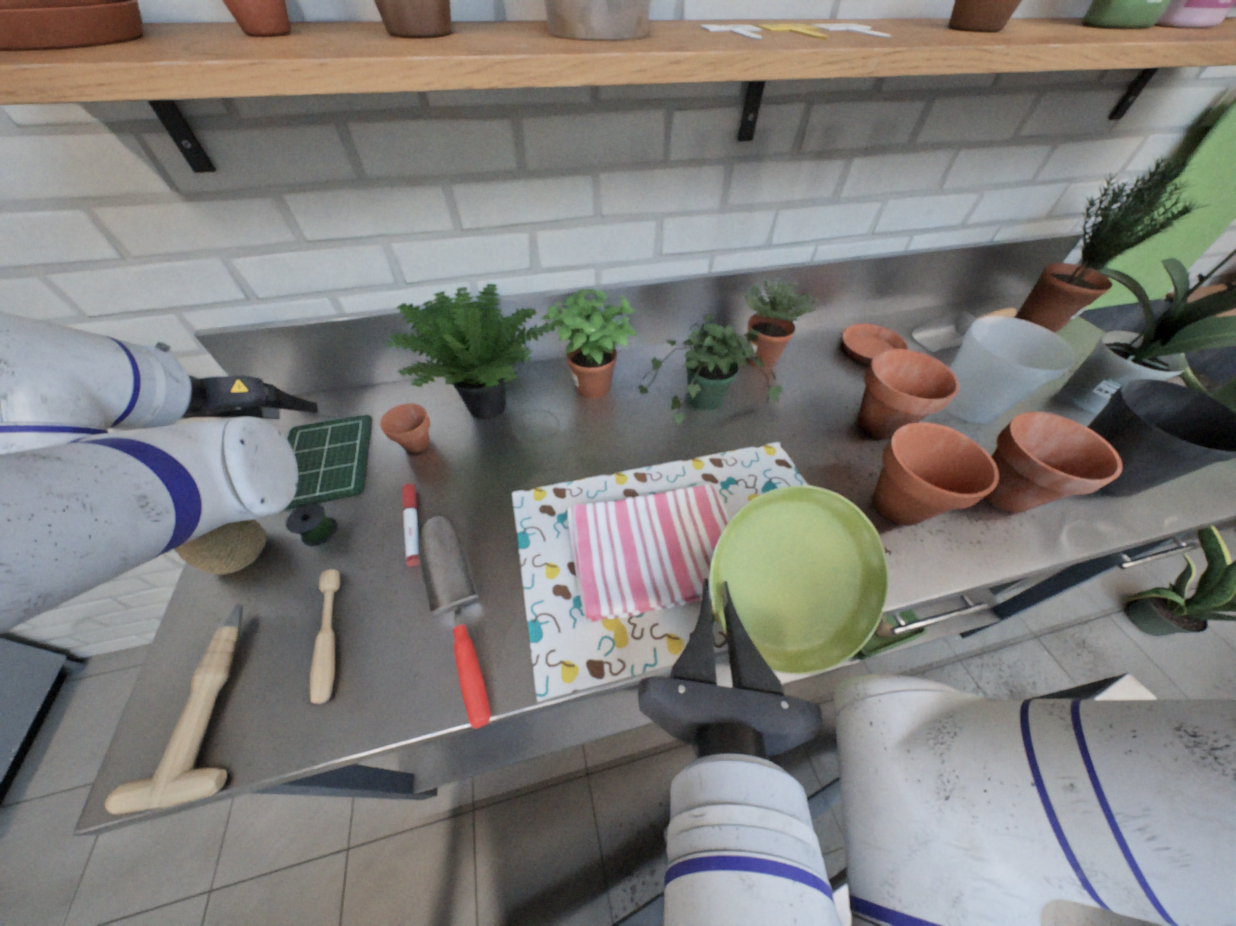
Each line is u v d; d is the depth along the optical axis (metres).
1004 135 0.772
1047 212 0.928
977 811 0.245
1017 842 0.232
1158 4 0.541
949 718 0.280
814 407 0.795
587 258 0.755
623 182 0.677
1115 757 0.215
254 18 0.385
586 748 1.190
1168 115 0.822
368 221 0.631
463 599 0.528
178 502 0.321
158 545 0.312
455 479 0.675
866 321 0.980
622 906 0.997
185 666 0.498
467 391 0.695
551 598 0.553
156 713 0.467
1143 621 1.405
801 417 0.777
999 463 0.622
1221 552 1.241
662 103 0.613
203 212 0.578
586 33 0.413
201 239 0.600
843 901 0.495
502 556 0.593
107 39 0.356
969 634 1.366
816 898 0.230
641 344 0.898
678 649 0.516
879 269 0.902
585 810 1.105
